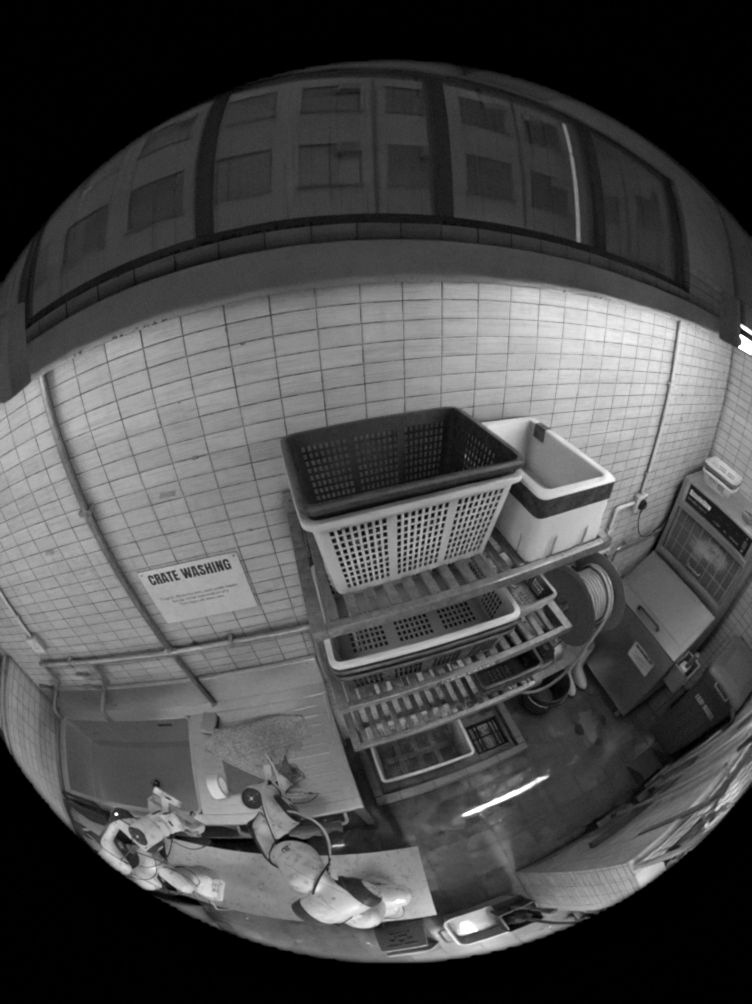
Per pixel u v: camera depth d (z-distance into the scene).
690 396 1.320
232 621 1.184
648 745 1.711
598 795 1.526
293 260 0.603
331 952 0.598
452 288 0.802
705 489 1.472
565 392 1.085
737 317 0.324
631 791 1.468
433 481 0.638
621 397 1.175
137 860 0.700
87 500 0.775
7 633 0.831
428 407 0.976
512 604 0.956
